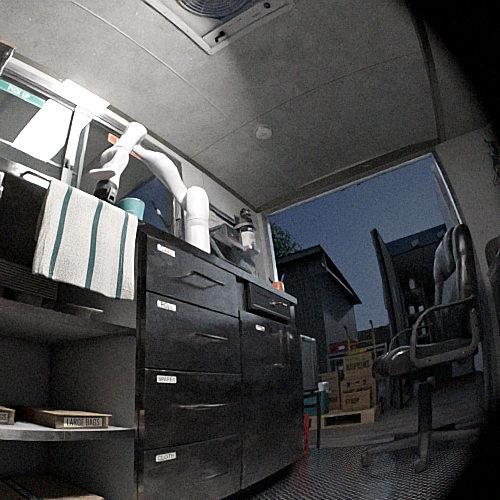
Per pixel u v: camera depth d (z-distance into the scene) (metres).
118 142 1.253
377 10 0.948
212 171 2.380
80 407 0.946
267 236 2.668
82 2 1.166
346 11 1.034
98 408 0.884
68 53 1.437
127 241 0.805
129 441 0.764
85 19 1.259
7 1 1.085
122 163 1.163
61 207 0.695
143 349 0.824
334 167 2.267
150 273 0.903
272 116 1.866
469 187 1.410
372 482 0.881
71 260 0.675
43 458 1.002
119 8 1.216
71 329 0.873
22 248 1.033
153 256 0.929
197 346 0.963
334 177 2.302
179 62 1.534
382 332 7.495
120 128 1.789
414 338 1.000
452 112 1.311
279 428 1.211
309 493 0.965
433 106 1.378
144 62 1.532
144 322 0.847
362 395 2.566
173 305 0.934
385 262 3.448
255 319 1.254
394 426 1.901
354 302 7.260
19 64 1.374
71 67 1.522
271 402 1.204
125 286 0.762
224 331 1.081
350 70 1.394
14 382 1.024
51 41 1.353
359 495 0.794
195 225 1.269
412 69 1.200
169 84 1.676
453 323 1.072
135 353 0.837
